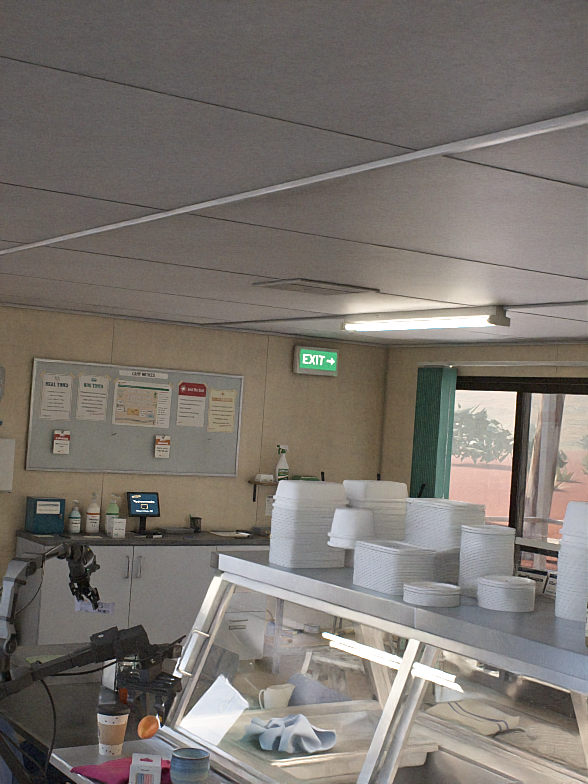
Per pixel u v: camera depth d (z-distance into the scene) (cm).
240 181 302.4
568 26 170.9
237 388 842.1
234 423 841.3
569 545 246.0
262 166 282.2
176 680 256.2
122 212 364.9
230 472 840.4
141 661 252.4
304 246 411.8
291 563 297.6
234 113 233.6
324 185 300.4
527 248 382.3
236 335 842.2
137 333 801.0
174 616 765.3
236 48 191.6
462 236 366.8
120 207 355.8
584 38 175.6
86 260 496.3
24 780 245.8
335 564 303.7
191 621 772.0
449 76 199.1
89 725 373.7
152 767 264.7
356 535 282.4
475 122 228.0
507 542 267.7
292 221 359.8
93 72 211.3
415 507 288.7
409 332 773.6
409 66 195.0
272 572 295.4
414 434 852.7
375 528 308.9
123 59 202.0
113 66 206.7
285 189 300.2
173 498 817.9
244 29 181.8
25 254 489.8
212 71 205.5
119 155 280.7
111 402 790.5
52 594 720.7
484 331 725.2
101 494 789.3
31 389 760.6
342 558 304.8
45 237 434.0
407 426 887.5
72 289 631.3
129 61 203.0
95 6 176.0
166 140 261.5
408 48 185.7
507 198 301.5
